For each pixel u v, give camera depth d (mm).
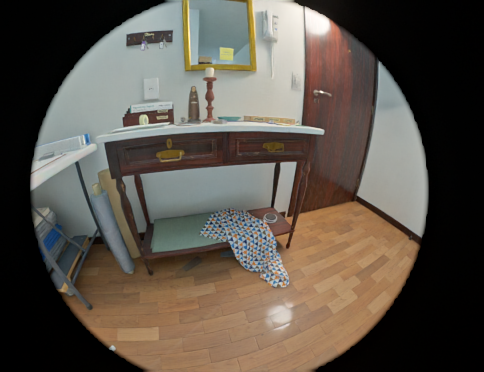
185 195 1111
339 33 857
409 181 1062
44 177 375
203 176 1090
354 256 981
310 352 490
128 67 688
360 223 1326
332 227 1302
